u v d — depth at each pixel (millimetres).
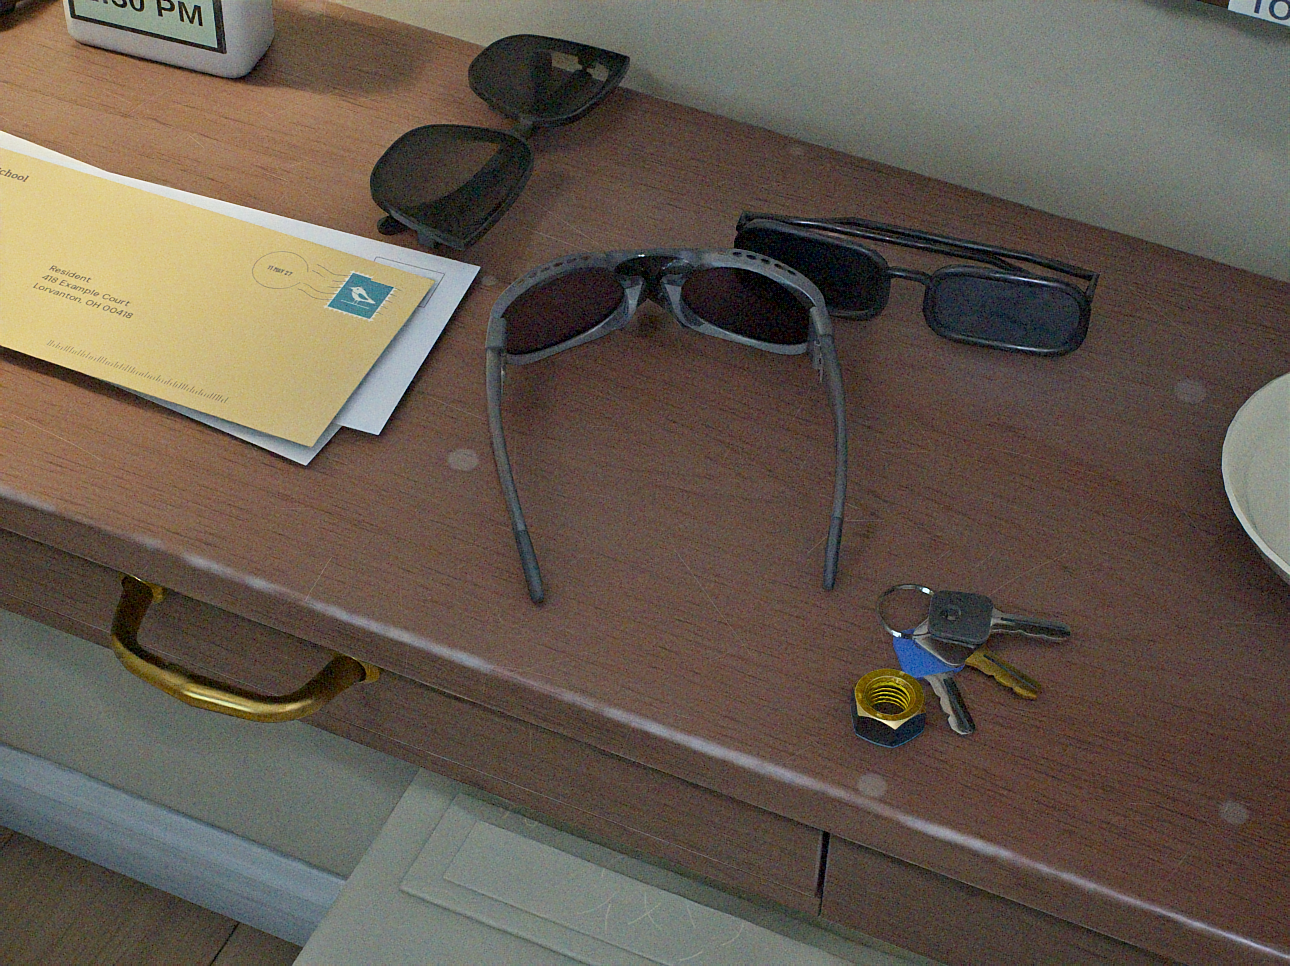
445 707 1028
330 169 1133
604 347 1059
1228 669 949
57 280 1072
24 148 1136
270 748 1689
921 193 1132
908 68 1128
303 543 981
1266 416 1006
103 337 1048
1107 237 1114
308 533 985
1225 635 960
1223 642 958
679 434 1026
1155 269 1101
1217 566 984
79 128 1149
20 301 1062
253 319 1058
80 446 1014
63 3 1178
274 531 985
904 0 1106
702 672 942
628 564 978
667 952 1451
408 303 1065
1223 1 850
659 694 935
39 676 1749
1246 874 886
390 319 1058
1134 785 911
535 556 961
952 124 1138
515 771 1037
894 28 1117
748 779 920
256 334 1051
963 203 1128
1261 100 1065
